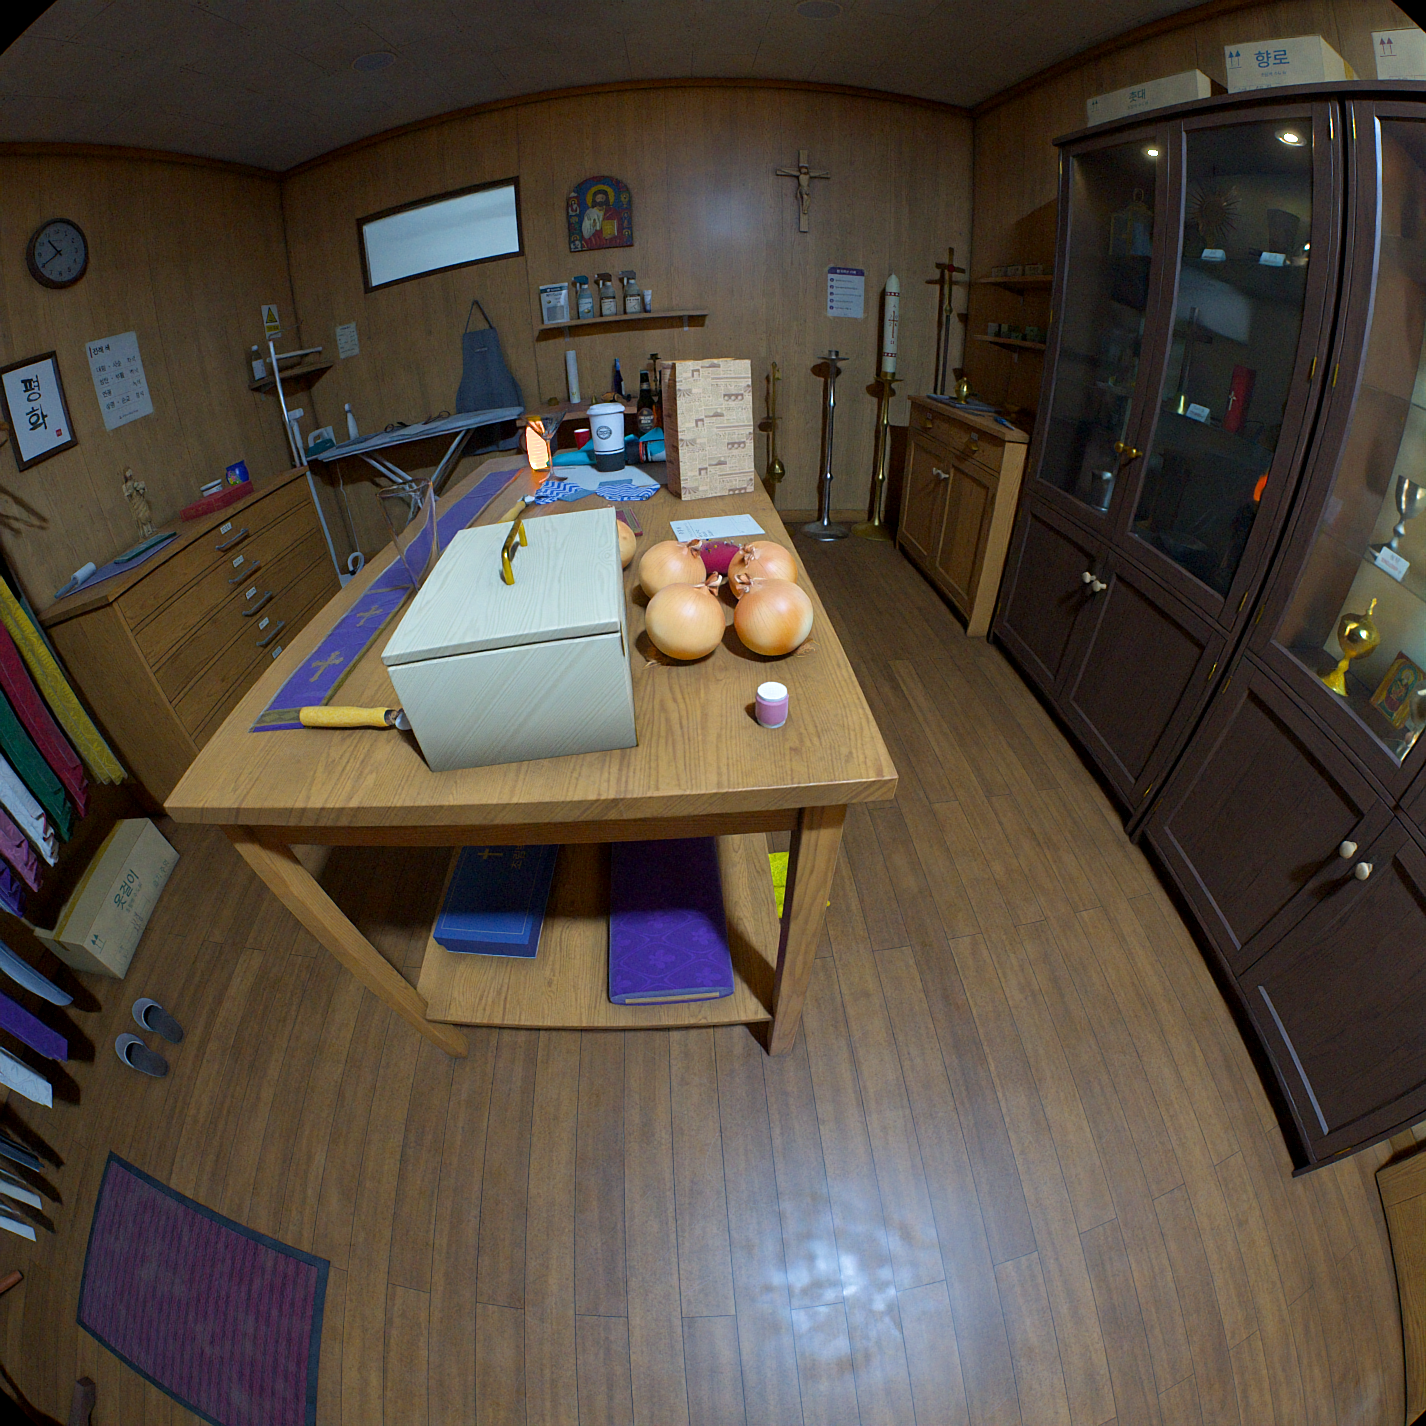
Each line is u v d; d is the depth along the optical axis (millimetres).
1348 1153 449
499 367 2632
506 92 1534
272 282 1890
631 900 1033
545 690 454
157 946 1093
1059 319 1363
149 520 1394
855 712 543
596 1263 697
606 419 1215
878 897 1341
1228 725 1025
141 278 1038
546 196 2053
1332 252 401
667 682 589
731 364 956
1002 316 2255
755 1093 977
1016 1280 610
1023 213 1774
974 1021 1061
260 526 1648
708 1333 595
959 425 2091
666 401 1017
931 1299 613
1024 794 1586
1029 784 1617
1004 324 2075
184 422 1583
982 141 1796
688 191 2118
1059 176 1063
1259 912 897
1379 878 577
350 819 463
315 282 2089
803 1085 986
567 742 493
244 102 778
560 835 551
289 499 1811
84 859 1075
